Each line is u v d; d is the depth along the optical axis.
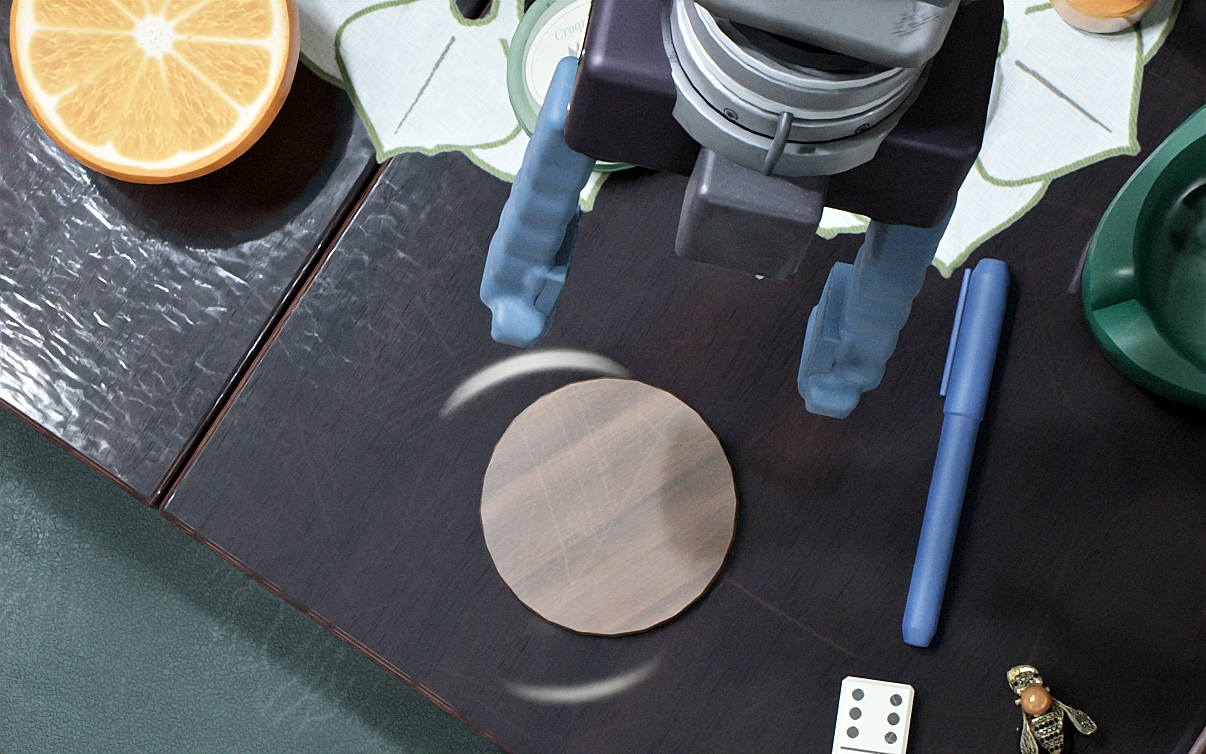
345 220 1.082
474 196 1.065
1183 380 0.987
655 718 1.048
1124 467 1.022
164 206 1.085
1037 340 1.029
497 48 1.065
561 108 0.795
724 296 1.049
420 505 1.065
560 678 1.054
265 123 1.026
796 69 0.713
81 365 1.089
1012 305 1.031
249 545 1.075
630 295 1.054
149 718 1.257
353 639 1.068
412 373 1.067
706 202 0.745
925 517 1.026
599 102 0.753
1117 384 1.024
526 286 0.885
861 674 1.036
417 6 1.071
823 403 0.891
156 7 1.017
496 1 1.066
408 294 1.068
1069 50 1.030
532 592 1.051
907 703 1.024
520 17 1.064
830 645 1.038
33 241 1.094
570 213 0.839
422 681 1.063
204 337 1.081
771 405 1.044
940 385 1.034
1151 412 1.021
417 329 1.067
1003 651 1.027
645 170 1.055
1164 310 1.014
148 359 1.084
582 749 1.052
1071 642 1.023
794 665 1.040
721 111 0.735
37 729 1.266
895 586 1.035
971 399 1.019
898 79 0.716
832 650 1.038
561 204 0.835
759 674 1.042
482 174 1.065
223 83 1.021
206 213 1.083
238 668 1.251
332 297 1.073
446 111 1.067
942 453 1.023
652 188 1.054
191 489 1.080
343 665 1.243
